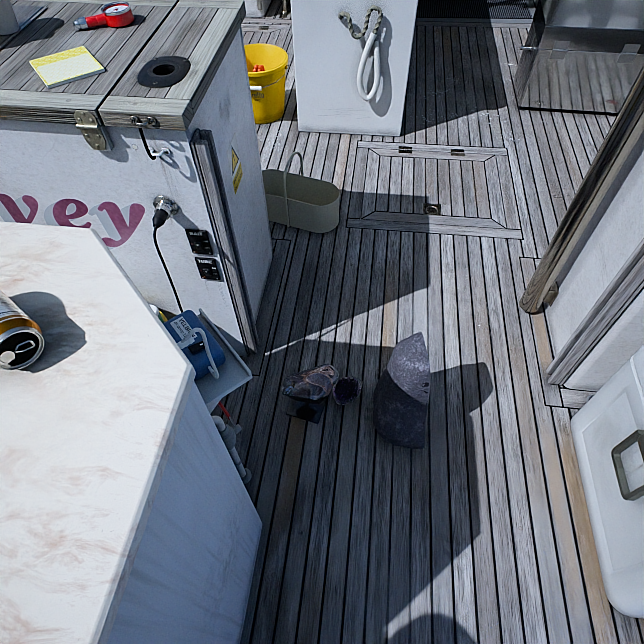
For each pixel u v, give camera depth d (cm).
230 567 88.3
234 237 112.0
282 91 221.1
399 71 195.7
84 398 53.7
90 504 46.7
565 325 140.2
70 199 103.4
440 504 120.7
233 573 91.3
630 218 110.8
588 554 113.3
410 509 120.2
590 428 121.2
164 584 55.7
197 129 90.5
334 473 126.1
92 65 91.5
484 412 135.6
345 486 123.9
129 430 51.2
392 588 109.8
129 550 44.5
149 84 87.4
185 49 96.4
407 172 203.3
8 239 69.7
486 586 109.7
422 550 114.5
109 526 45.4
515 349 148.2
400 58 191.6
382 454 128.9
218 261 113.6
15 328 52.4
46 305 62.0
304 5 180.8
